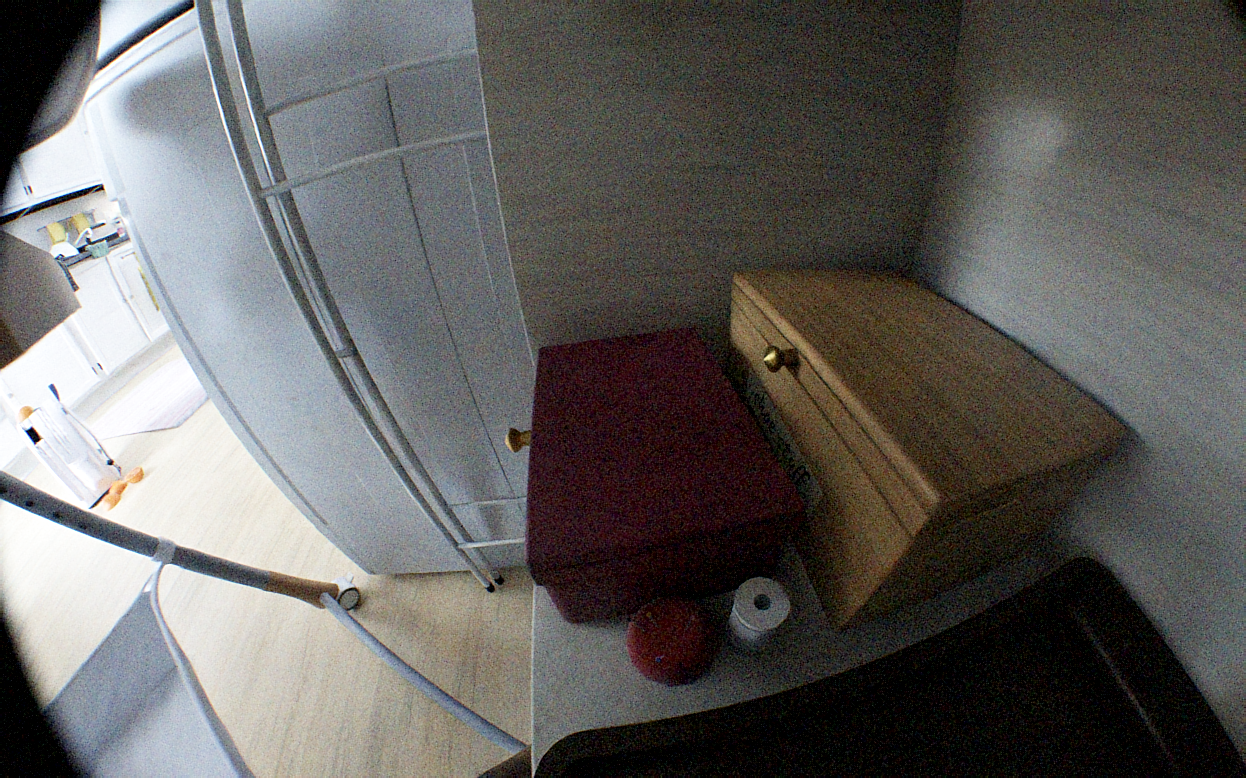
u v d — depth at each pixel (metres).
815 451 0.182
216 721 0.200
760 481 0.167
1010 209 0.197
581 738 0.112
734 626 0.161
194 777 0.154
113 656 0.163
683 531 0.148
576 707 0.148
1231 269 0.076
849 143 0.233
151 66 0.117
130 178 0.160
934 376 0.157
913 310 0.218
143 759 0.136
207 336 0.281
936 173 0.252
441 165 0.265
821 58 0.194
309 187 0.240
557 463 0.177
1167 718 0.082
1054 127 0.147
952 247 0.256
